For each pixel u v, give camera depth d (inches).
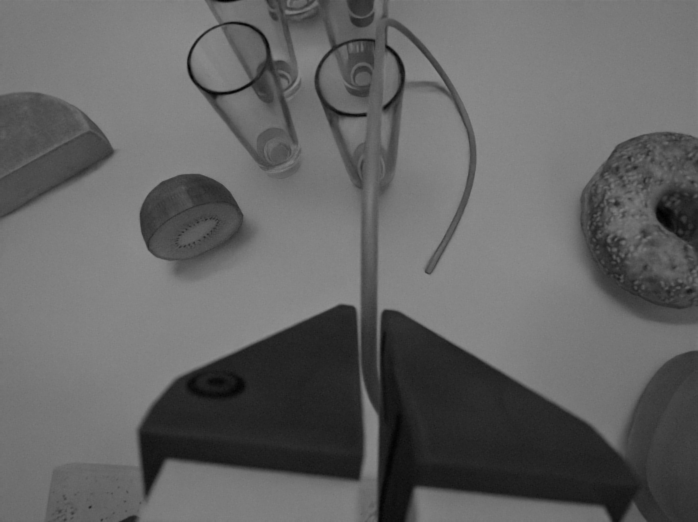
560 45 11.70
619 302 9.94
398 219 11.00
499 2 12.24
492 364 9.92
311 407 2.34
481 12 12.22
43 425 10.71
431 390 2.72
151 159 12.23
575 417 2.58
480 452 2.14
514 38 11.90
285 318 10.70
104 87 13.03
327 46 12.50
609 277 9.62
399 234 10.90
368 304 3.97
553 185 10.78
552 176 10.83
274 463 2.09
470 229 10.74
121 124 12.63
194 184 9.65
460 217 10.71
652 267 8.76
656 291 8.88
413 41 10.53
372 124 4.42
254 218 11.44
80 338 11.16
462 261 10.56
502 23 12.06
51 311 11.44
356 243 10.97
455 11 12.32
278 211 11.42
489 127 11.34
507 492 2.11
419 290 10.51
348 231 11.07
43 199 12.31
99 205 12.06
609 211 9.26
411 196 11.11
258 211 11.48
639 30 11.55
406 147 11.46
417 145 11.44
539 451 2.18
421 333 3.80
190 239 10.39
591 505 2.13
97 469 9.67
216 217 10.16
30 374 11.08
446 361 3.22
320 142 11.77
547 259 10.35
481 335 10.10
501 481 2.08
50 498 9.58
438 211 10.94
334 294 10.71
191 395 2.32
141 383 10.70
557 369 9.74
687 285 8.64
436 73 11.90
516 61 11.72
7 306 11.62
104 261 11.62
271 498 1.98
